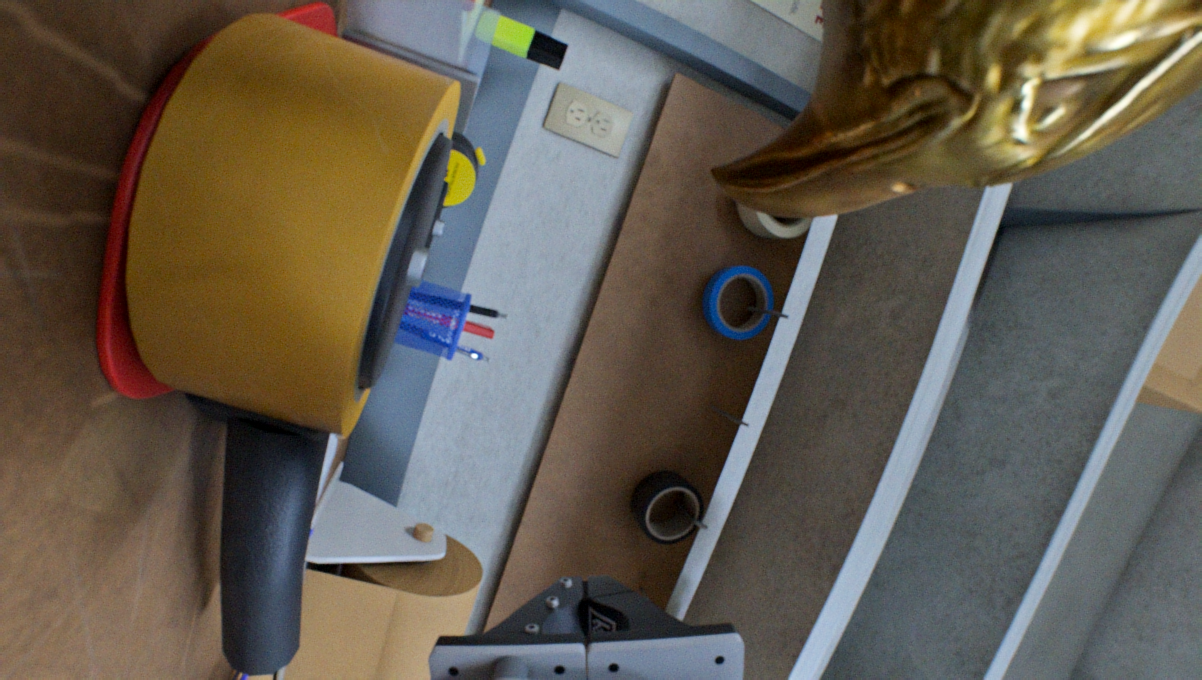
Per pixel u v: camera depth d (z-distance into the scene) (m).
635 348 0.806
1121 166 0.738
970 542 0.802
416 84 0.118
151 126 0.097
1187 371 0.716
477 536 0.834
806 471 0.723
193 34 0.104
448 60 0.495
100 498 0.123
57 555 0.112
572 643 0.146
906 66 0.075
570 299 0.795
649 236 0.778
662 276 0.794
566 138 0.749
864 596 0.966
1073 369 0.726
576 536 0.845
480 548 0.839
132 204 0.099
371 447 0.763
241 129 0.097
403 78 0.117
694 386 0.839
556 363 0.809
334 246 0.103
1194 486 1.187
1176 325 0.693
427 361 0.758
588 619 0.199
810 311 0.814
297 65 0.105
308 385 0.117
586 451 0.821
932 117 0.079
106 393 0.114
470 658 0.142
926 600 0.843
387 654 0.586
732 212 0.799
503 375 0.795
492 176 0.728
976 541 0.793
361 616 0.571
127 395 0.119
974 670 0.734
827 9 0.086
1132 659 1.200
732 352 0.843
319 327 0.108
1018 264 0.850
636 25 0.691
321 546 0.553
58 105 0.079
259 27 0.108
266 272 0.102
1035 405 0.765
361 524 0.631
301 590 0.212
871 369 0.661
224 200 0.097
